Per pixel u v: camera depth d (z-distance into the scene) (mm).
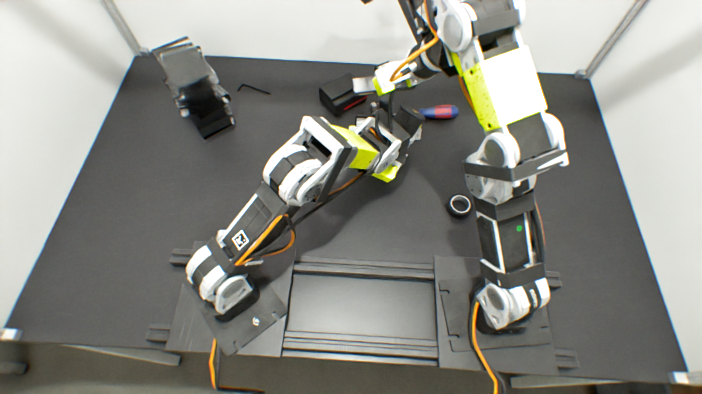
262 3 914
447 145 927
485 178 495
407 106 749
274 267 737
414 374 1361
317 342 683
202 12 946
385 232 814
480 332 675
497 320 617
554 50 984
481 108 449
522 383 1245
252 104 982
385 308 738
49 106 785
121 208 834
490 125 445
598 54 979
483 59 425
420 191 864
